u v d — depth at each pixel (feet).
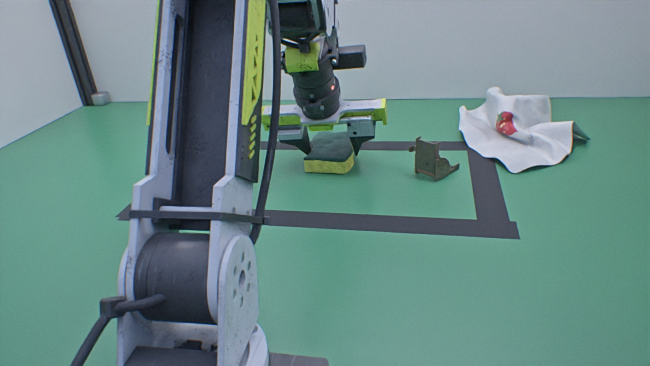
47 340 1.503
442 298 1.540
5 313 1.632
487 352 1.335
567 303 1.480
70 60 3.580
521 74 3.103
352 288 1.615
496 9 2.951
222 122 1.118
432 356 1.337
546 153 2.370
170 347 1.047
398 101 3.296
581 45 2.955
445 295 1.551
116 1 3.397
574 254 1.688
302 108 2.185
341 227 1.950
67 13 3.440
